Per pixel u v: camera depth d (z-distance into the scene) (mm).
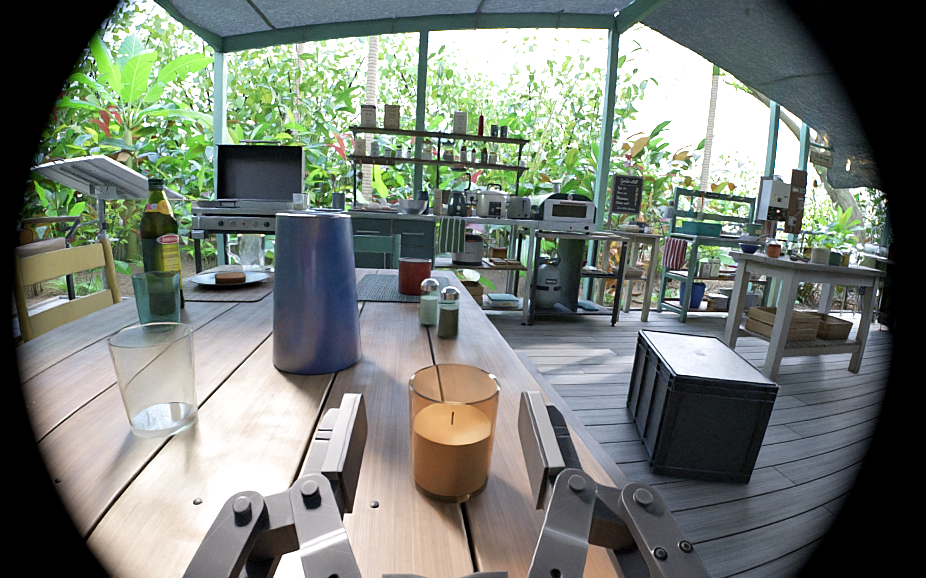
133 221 5813
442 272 1339
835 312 4549
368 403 427
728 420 1334
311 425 377
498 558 237
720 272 4107
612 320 3467
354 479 129
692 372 1379
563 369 2444
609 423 1816
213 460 309
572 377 2329
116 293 1075
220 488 278
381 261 3058
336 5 2759
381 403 429
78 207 4970
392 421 394
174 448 317
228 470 299
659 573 85
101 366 455
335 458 118
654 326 3540
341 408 137
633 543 105
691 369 1408
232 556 87
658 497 104
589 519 99
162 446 321
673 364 1454
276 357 497
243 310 754
